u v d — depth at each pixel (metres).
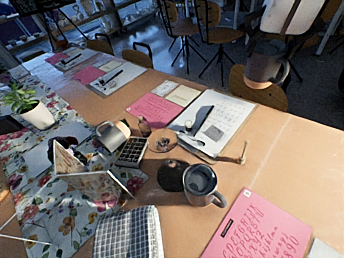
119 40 3.849
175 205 0.460
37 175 0.602
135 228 0.378
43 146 0.704
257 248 0.367
